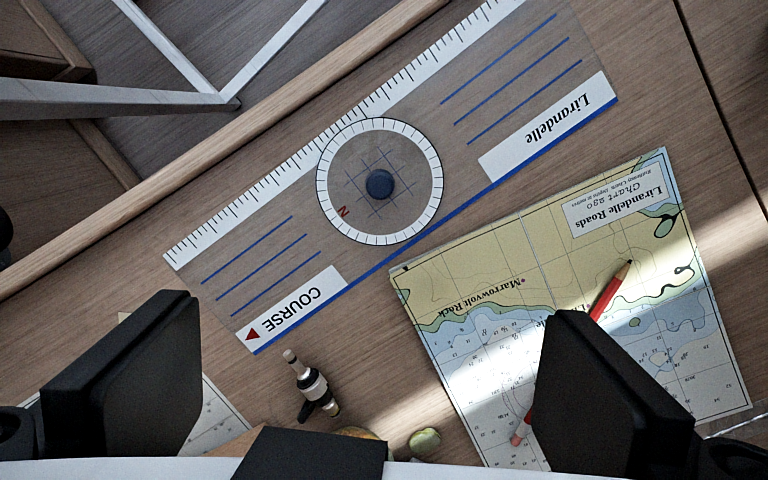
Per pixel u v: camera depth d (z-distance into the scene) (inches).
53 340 15.22
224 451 15.58
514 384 15.50
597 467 3.30
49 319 15.02
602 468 3.23
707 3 12.69
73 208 37.13
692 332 15.01
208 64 43.95
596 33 12.82
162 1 42.56
